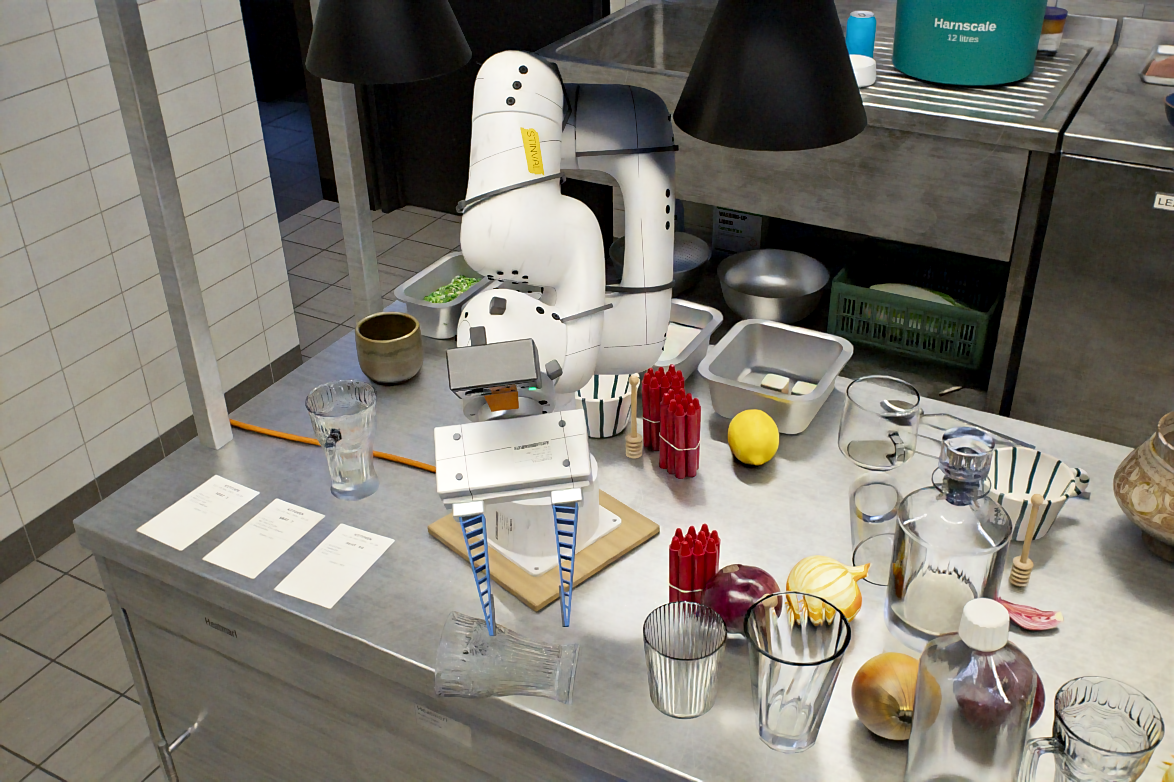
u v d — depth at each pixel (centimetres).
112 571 136.8
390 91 414.6
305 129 513.2
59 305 256.8
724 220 339.9
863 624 116.9
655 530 129.0
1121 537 127.6
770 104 98.5
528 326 97.7
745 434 137.2
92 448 274.4
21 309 248.6
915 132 249.2
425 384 157.4
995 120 240.5
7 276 243.8
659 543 128.2
